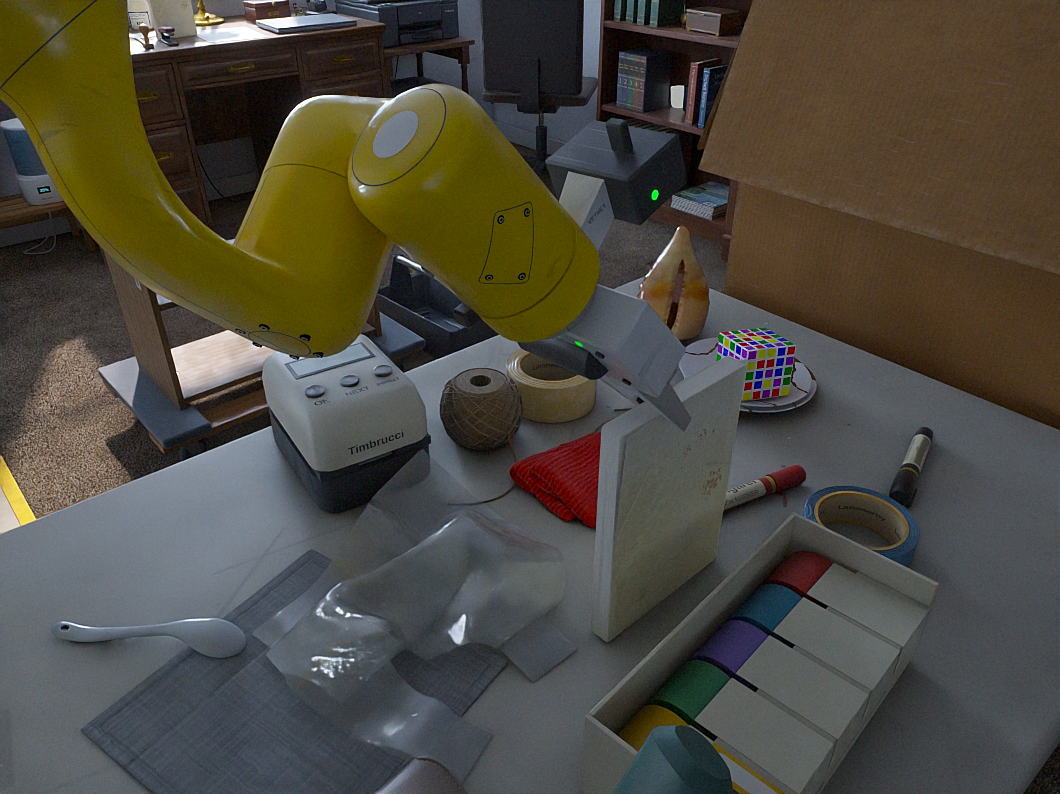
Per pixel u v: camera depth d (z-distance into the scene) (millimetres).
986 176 906
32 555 776
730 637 612
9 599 729
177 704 635
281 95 3400
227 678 654
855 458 900
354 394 802
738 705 562
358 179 378
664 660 588
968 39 913
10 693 647
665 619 707
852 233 1127
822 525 754
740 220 1262
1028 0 873
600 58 3468
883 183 985
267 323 393
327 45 3246
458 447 918
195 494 850
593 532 800
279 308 384
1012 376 1031
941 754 601
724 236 3153
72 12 321
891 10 971
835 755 558
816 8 1036
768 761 527
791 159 1067
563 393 936
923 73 948
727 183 3569
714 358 1044
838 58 1018
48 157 350
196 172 3114
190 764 593
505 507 831
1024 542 788
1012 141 888
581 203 468
